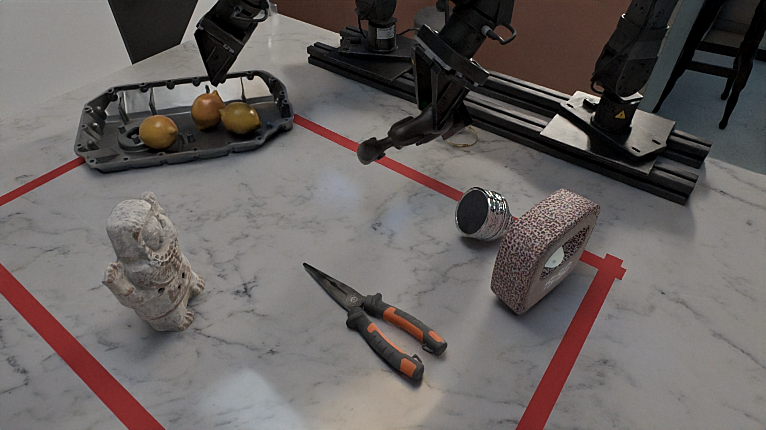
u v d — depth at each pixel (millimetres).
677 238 741
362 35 1152
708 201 801
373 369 585
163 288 578
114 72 1117
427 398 559
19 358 596
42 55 984
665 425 537
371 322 608
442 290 670
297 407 552
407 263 705
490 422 539
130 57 1133
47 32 975
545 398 559
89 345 609
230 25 789
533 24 1788
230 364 590
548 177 846
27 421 540
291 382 573
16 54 947
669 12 707
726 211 784
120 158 878
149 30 1143
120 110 936
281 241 736
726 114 2257
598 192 817
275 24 1309
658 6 695
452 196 810
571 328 626
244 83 1011
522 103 998
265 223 764
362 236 744
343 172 855
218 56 815
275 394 563
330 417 543
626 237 743
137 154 886
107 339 615
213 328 626
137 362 592
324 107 1009
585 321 634
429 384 572
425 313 643
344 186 828
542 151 895
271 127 930
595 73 811
